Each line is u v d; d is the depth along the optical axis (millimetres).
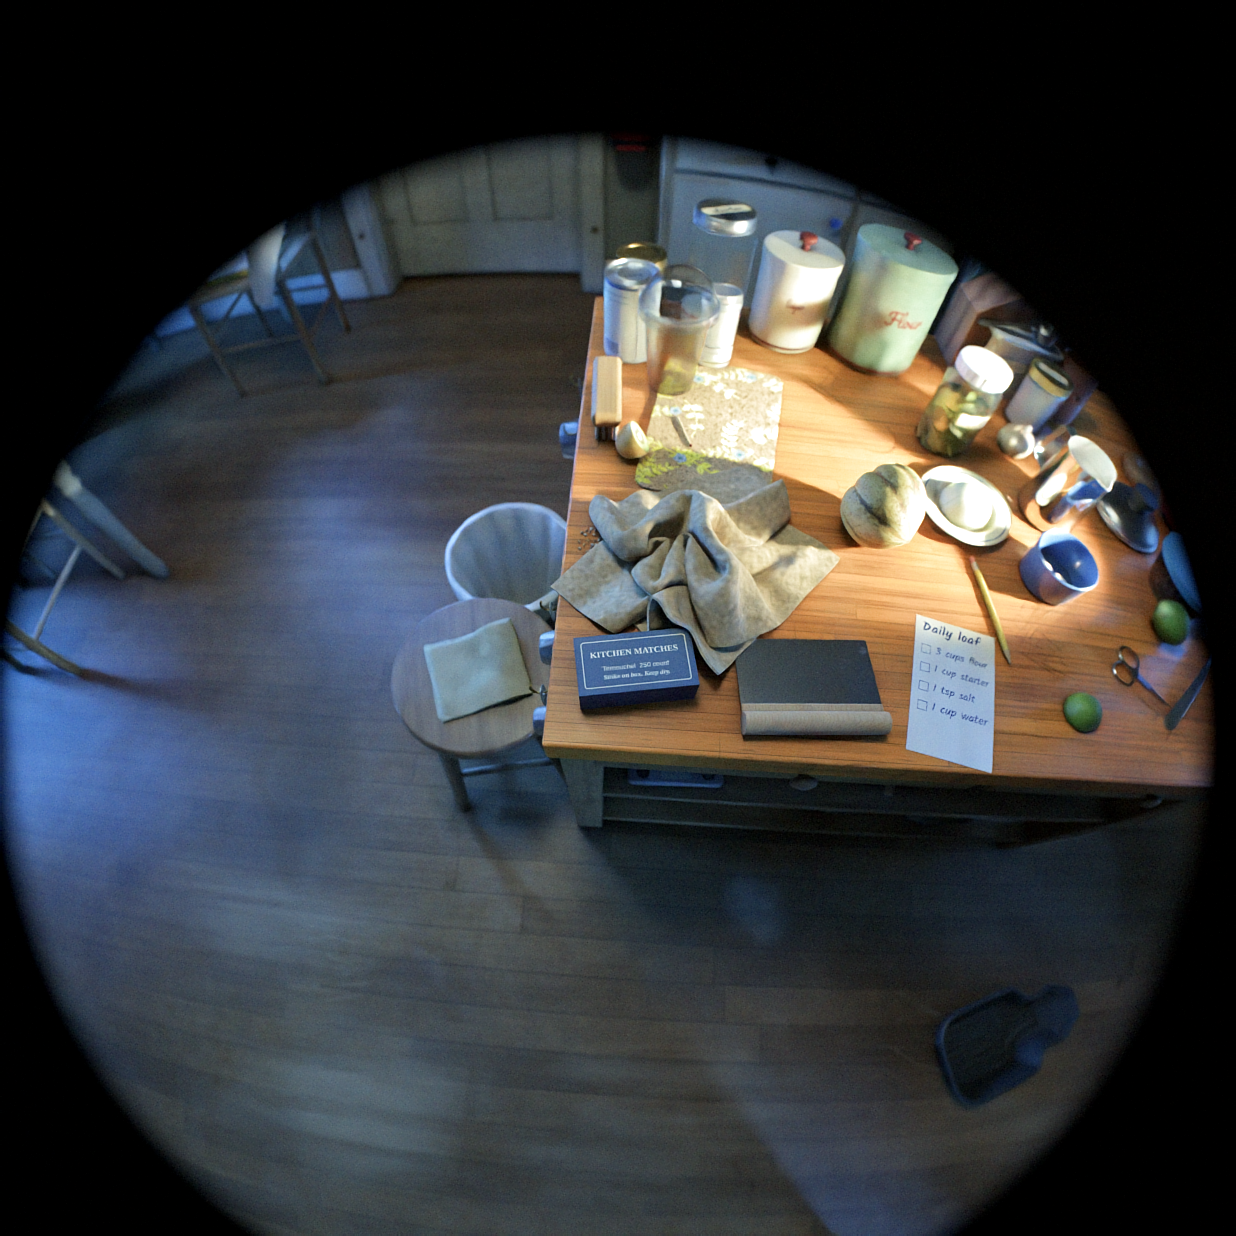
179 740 1351
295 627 1459
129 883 1226
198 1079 1084
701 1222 1011
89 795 1299
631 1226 1010
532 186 1660
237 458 1678
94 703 1386
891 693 557
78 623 1476
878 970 1179
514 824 1286
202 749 1343
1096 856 1255
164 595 1501
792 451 665
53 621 1482
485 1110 1086
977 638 579
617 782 945
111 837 1263
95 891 1216
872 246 569
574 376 1783
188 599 1495
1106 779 526
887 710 550
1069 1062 1092
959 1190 1009
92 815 1281
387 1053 1120
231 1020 1132
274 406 1759
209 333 1512
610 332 684
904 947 1194
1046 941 1191
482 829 1282
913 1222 991
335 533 1564
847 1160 1048
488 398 1747
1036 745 538
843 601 592
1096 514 649
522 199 1712
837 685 551
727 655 562
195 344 1932
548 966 1184
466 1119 1079
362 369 1812
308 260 1788
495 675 901
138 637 1455
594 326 747
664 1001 1161
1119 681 563
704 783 929
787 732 526
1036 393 632
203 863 1248
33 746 1343
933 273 556
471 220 1782
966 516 609
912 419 692
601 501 602
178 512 1607
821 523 628
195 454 1694
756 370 717
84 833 1265
